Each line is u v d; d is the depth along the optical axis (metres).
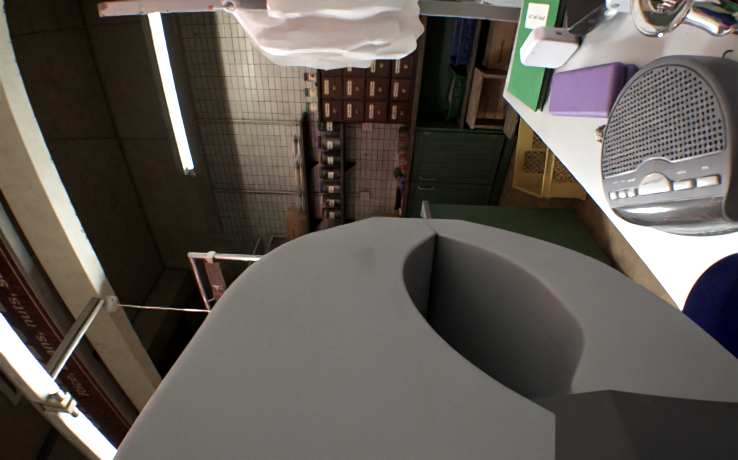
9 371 0.863
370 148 3.299
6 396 1.349
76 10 2.522
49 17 2.259
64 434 1.111
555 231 1.858
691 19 0.130
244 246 3.979
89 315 1.252
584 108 0.441
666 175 0.283
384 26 0.782
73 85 2.607
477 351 0.074
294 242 0.067
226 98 3.039
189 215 3.743
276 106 3.081
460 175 3.031
